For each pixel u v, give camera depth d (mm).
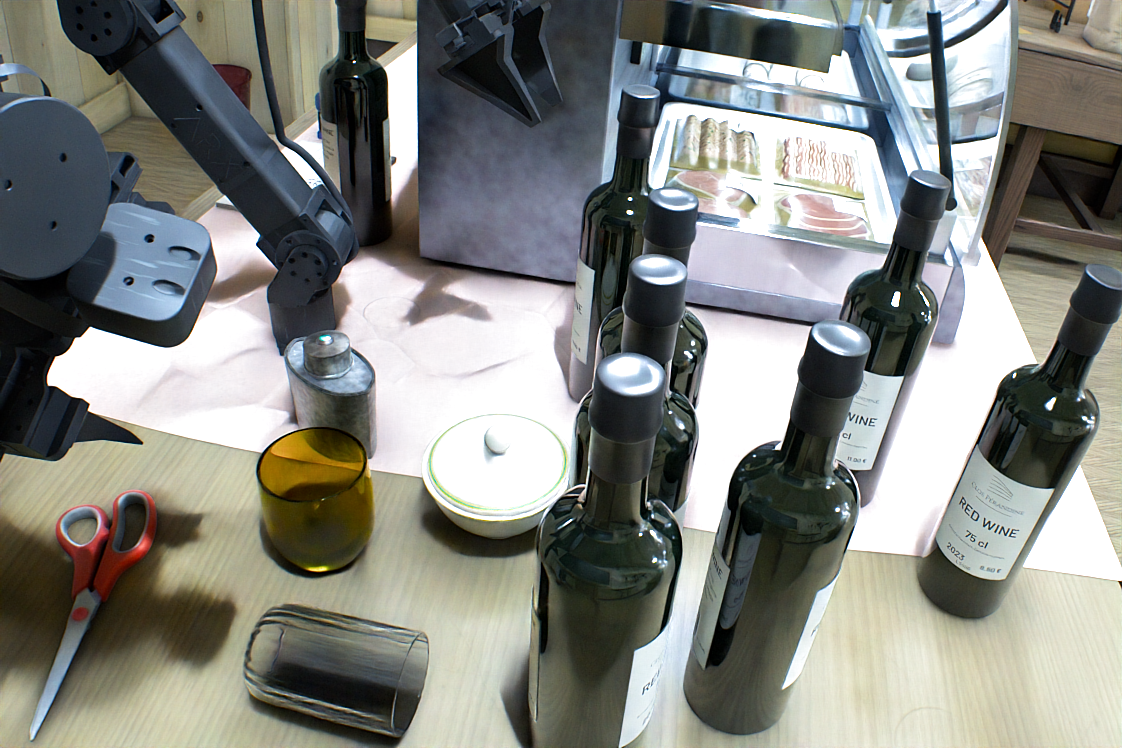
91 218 280
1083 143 3258
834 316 968
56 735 456
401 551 631
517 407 790
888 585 677
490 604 605
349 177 926
